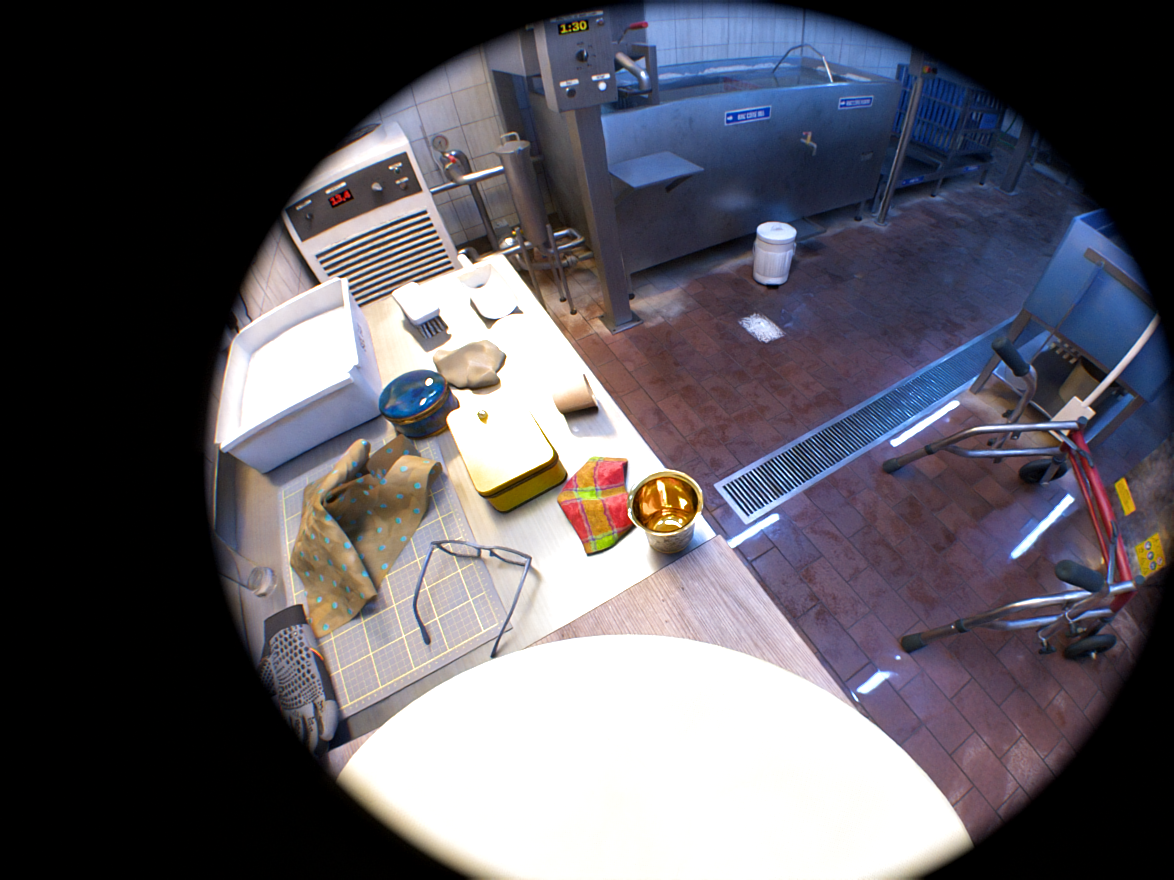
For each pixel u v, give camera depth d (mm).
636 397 1890
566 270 2485
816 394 1884
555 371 782
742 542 1492
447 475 652
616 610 509
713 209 2099
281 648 454
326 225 1497
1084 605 867
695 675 365
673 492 555
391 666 490
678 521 600
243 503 628
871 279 2395
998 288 2373
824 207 2492
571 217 2280
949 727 1140
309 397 606
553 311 2256
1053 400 1655
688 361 2015
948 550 1458
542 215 1785
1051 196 3339
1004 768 1057
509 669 368
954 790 1039
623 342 2100
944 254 2579
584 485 609
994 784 1034
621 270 1920
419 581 512
